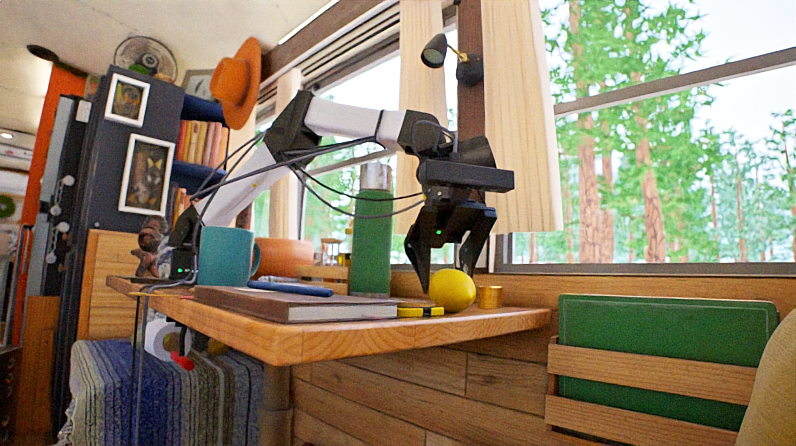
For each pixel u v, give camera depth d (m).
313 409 1.068
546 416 0.549
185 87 1.721
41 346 1.456
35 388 1.440
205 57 1.760
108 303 1.281
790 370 0.161
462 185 0.491
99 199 1.315
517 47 0.704
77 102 1.634
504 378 0.680
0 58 1.985
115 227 1.350
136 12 1.549
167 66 1.699
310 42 1.290
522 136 0.677
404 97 0.907
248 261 0.582
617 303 0.502
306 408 1.092
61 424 1.177
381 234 0.753
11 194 4.652
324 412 1.031
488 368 0.706
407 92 0.889
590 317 0.529
